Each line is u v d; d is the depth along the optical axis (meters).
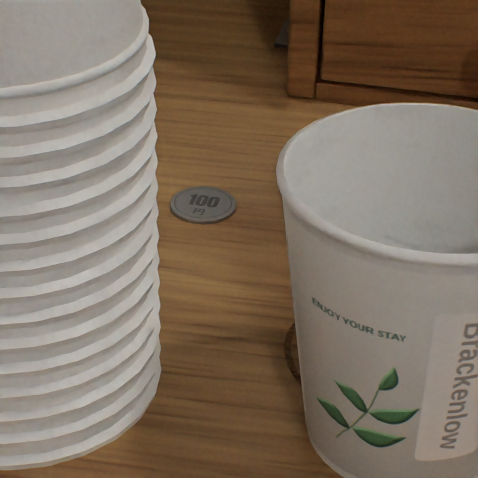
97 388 0.325
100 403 0.329
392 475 0.317
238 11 0.575
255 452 0.333
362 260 0.276
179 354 0.367
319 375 0.311
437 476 0.317
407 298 0.278
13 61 0.268
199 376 0.359
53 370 0.312
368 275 0.278
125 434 0.338
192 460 0.330
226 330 0.377
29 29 0.267
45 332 0.307
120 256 0.310
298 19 0.486
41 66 0.271
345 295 0.286
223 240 0.418
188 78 0.517
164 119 0.487
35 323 0.302
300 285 0.301
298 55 0.494
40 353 0.310
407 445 0.309
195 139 0.474
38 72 0.271
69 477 0.325
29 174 0.282
